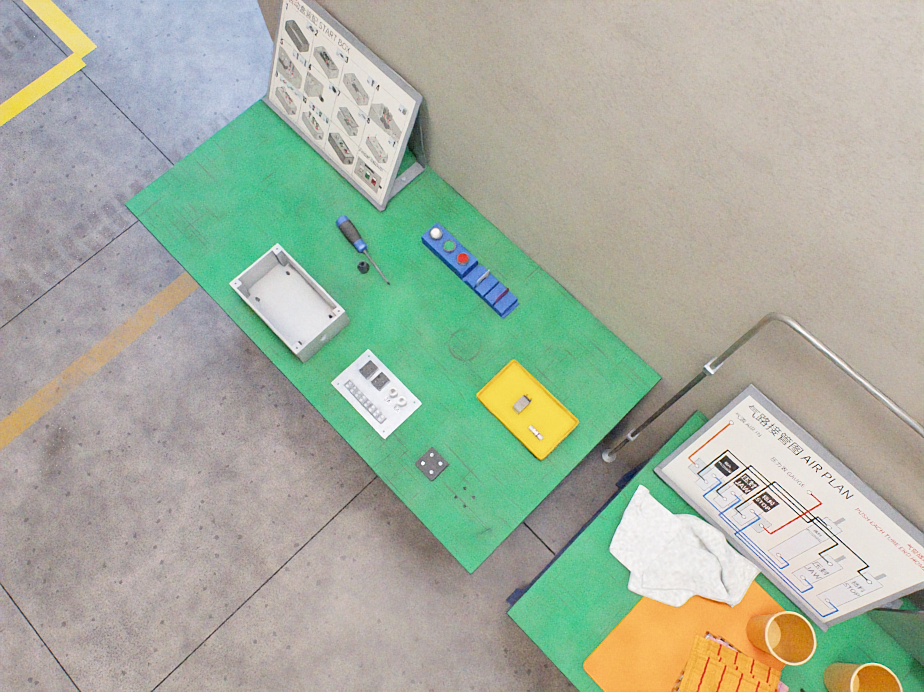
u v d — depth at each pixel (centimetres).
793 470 132.2
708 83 87.0
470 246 171.1
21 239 261.9
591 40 97.8
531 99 120.1
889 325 93.1
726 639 143.9
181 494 233.5
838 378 110.1
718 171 97.1
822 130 79.1
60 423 241.1
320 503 232.0
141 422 240.8
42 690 216.5
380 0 135.9
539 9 101.6
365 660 217.7
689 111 93.0
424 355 163.0
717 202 101.9
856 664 134.4
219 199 175.7
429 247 169.6
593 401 159.3
